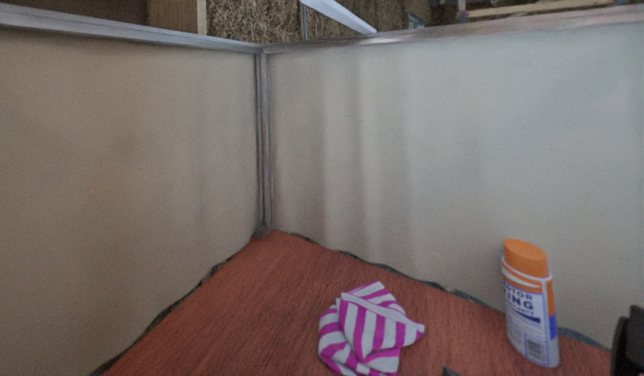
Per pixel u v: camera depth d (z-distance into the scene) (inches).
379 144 32.25
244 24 49.84
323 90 36.00
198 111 30.79
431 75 29.26
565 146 23.49
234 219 34.61
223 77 34.76
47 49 18.98
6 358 16.33
